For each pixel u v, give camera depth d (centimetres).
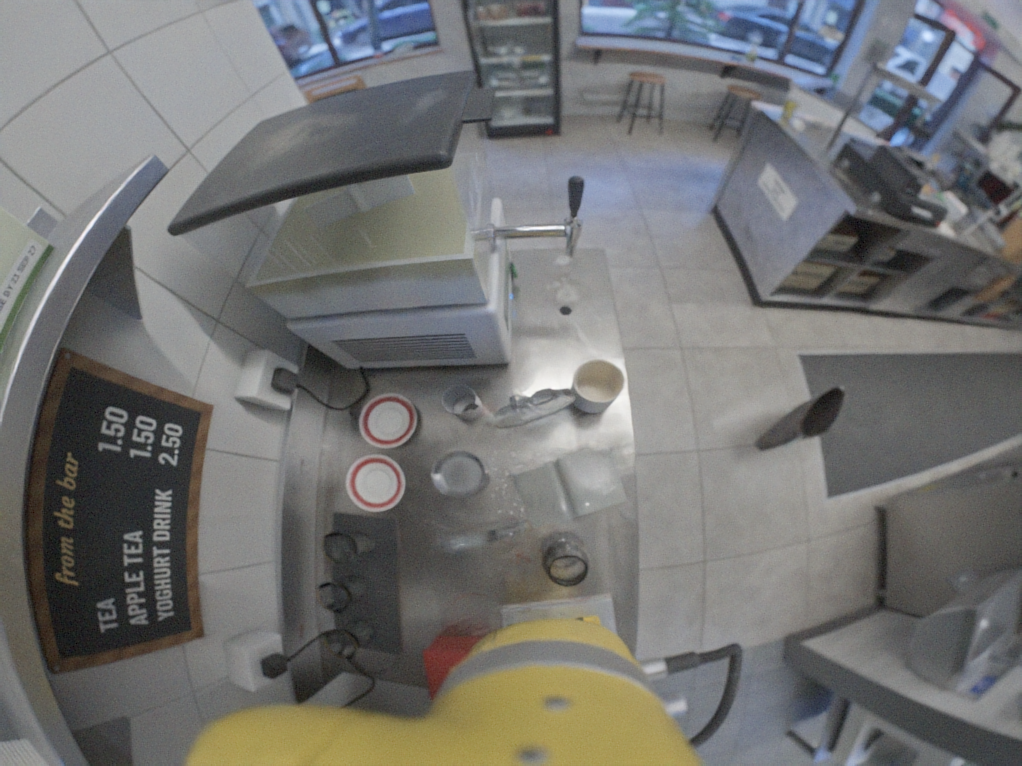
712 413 146.3
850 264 117.5
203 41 20.2
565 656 7.8
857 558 107.9
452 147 22.5
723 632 105.5
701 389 151.2
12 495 5.1
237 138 35.5
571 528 53.4
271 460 49.7
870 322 157.1
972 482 67.6
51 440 14.4
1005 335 138.9
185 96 23.1
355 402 64.4
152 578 21.5
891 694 33.2
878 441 129.7
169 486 28.1
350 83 193.8
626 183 211.0
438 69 210.2
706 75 198.9
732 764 66.7
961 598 37.1
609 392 60.4
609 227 193.8
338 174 22.3
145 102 17.9
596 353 65.4
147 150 21.6
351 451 61.1
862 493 120.9
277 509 47.7
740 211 159.8
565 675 6.7
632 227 193.0
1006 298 100.5
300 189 22.9
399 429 61.6
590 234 192.2
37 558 9.2
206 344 37.4
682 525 128.4
